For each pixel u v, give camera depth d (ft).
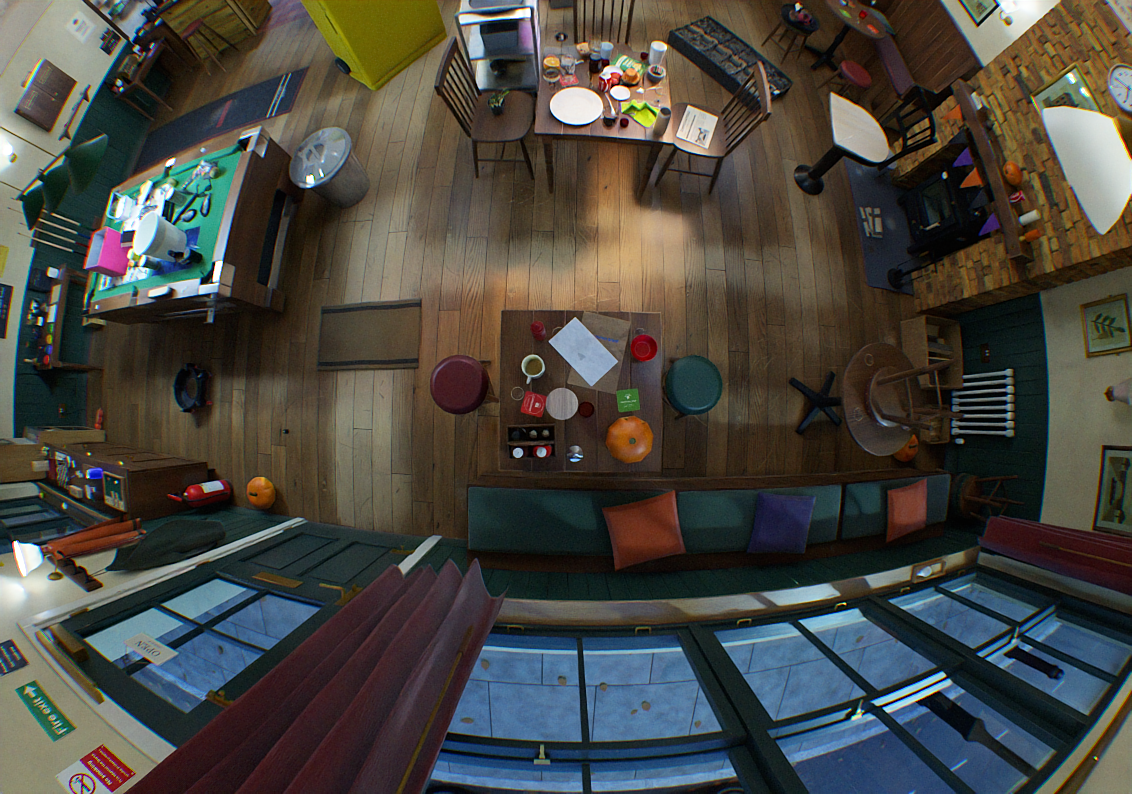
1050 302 4.665
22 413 5.267
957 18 4.461
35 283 5.238
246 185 5.940
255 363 8.344
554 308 8.382
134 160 8.681
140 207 5.940
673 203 8.487
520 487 6.734
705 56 8.161
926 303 7.923
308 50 8.786
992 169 4.569
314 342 8.361
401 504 8.212
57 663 1.207
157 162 8.673
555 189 8.499
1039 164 3.571
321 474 8.235
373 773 1.531
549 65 5.901
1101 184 0.631
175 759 0.954
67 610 1.983
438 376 6.847
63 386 7.190
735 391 8.309
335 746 1.633
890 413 5.665
